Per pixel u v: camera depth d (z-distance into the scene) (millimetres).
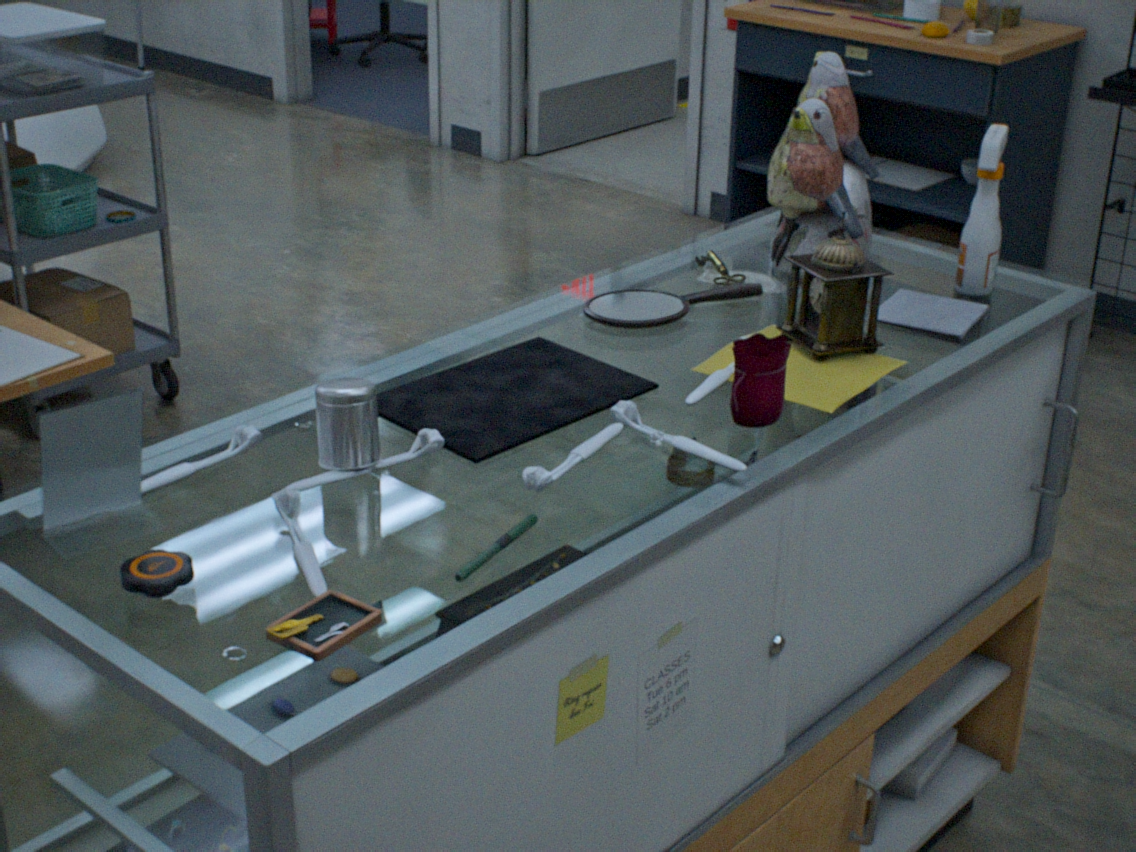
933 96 4292
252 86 7138
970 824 2636
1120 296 4649
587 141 6518
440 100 6343
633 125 6687
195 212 5575
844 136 2309
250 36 7041
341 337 4540
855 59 4420
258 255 5171
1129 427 4068
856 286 1971
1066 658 3092
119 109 6879
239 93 7176
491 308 4768
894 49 4328
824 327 1961
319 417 1666
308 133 6564
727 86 5370
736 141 4823
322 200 5726
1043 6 4533
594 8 6279
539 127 6244
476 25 6078
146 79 3753
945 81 4254
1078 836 2612
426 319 4677
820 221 2252
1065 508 3659
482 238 5364
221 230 5399
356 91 7244
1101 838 2609
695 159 5545
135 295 4821
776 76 4637
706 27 5352
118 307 3969
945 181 4690
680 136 6613
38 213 3944
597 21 6316
